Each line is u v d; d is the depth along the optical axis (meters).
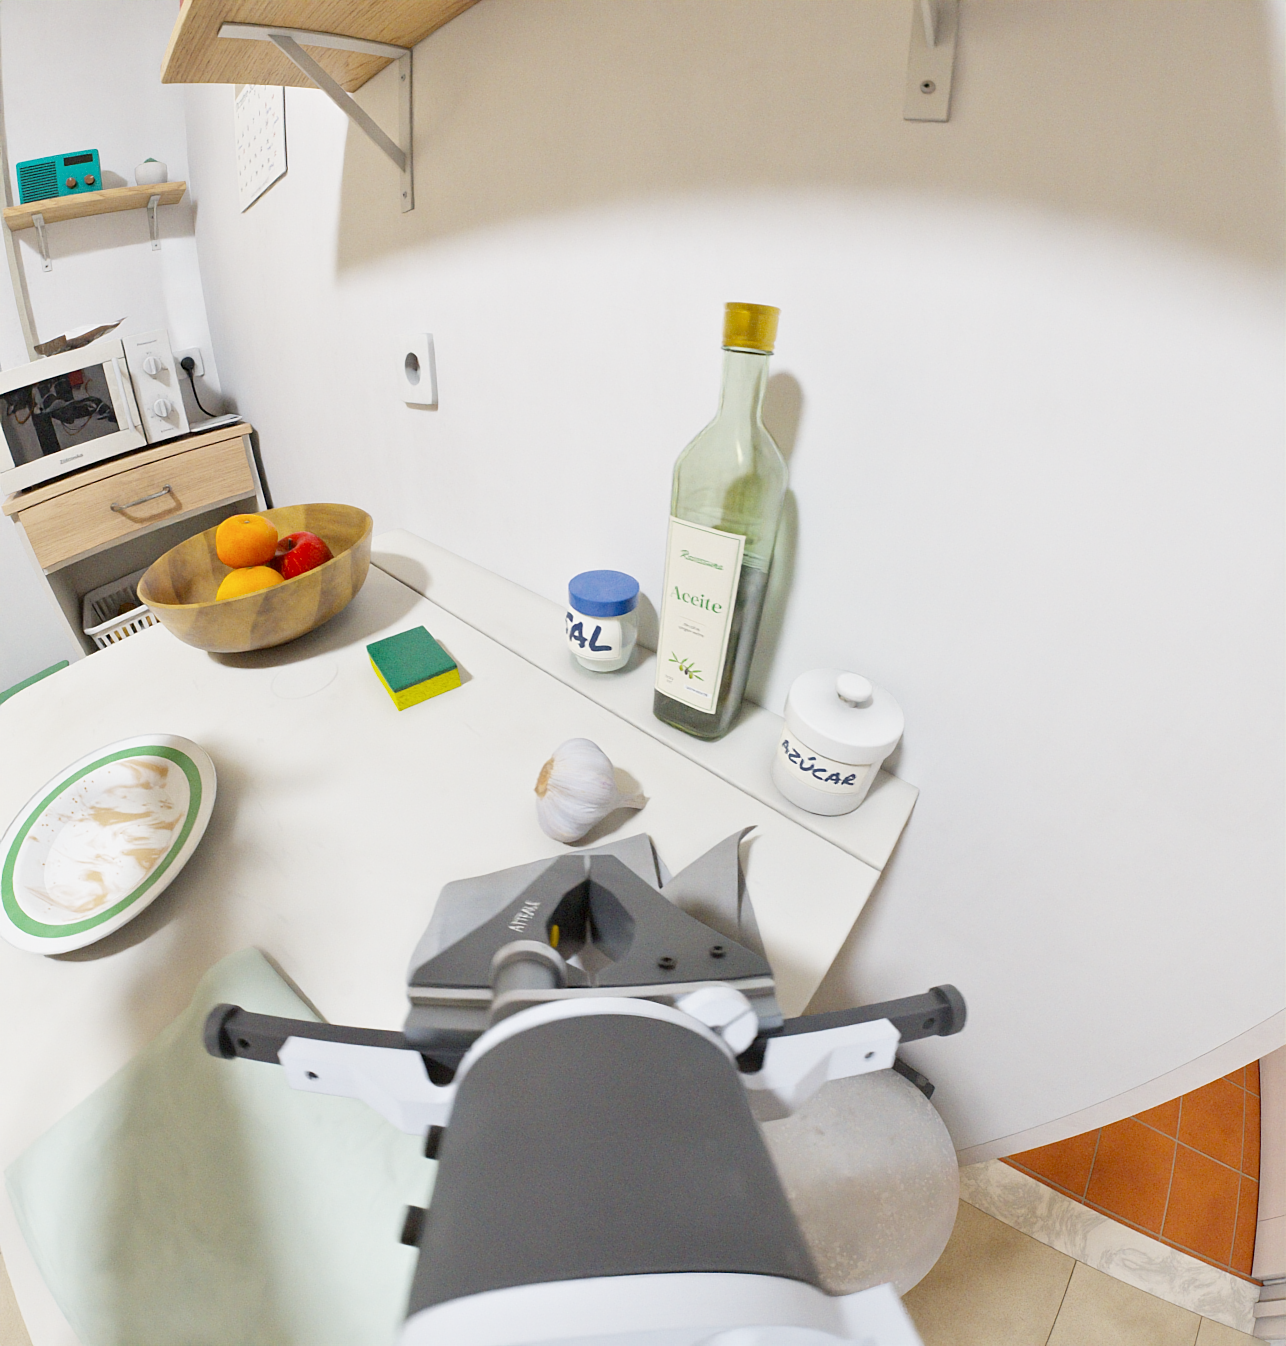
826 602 0.352
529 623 0.519
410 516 0.693
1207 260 0.124
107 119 0.569
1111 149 0.125
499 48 0.269
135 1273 0.097
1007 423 0.227
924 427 0.257
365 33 0.265
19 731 0.341
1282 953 0.195
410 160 0.382
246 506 1.255
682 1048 0.074
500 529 0.565
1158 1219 0.450
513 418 0.471
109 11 0.391
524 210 0.345
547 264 0.361
